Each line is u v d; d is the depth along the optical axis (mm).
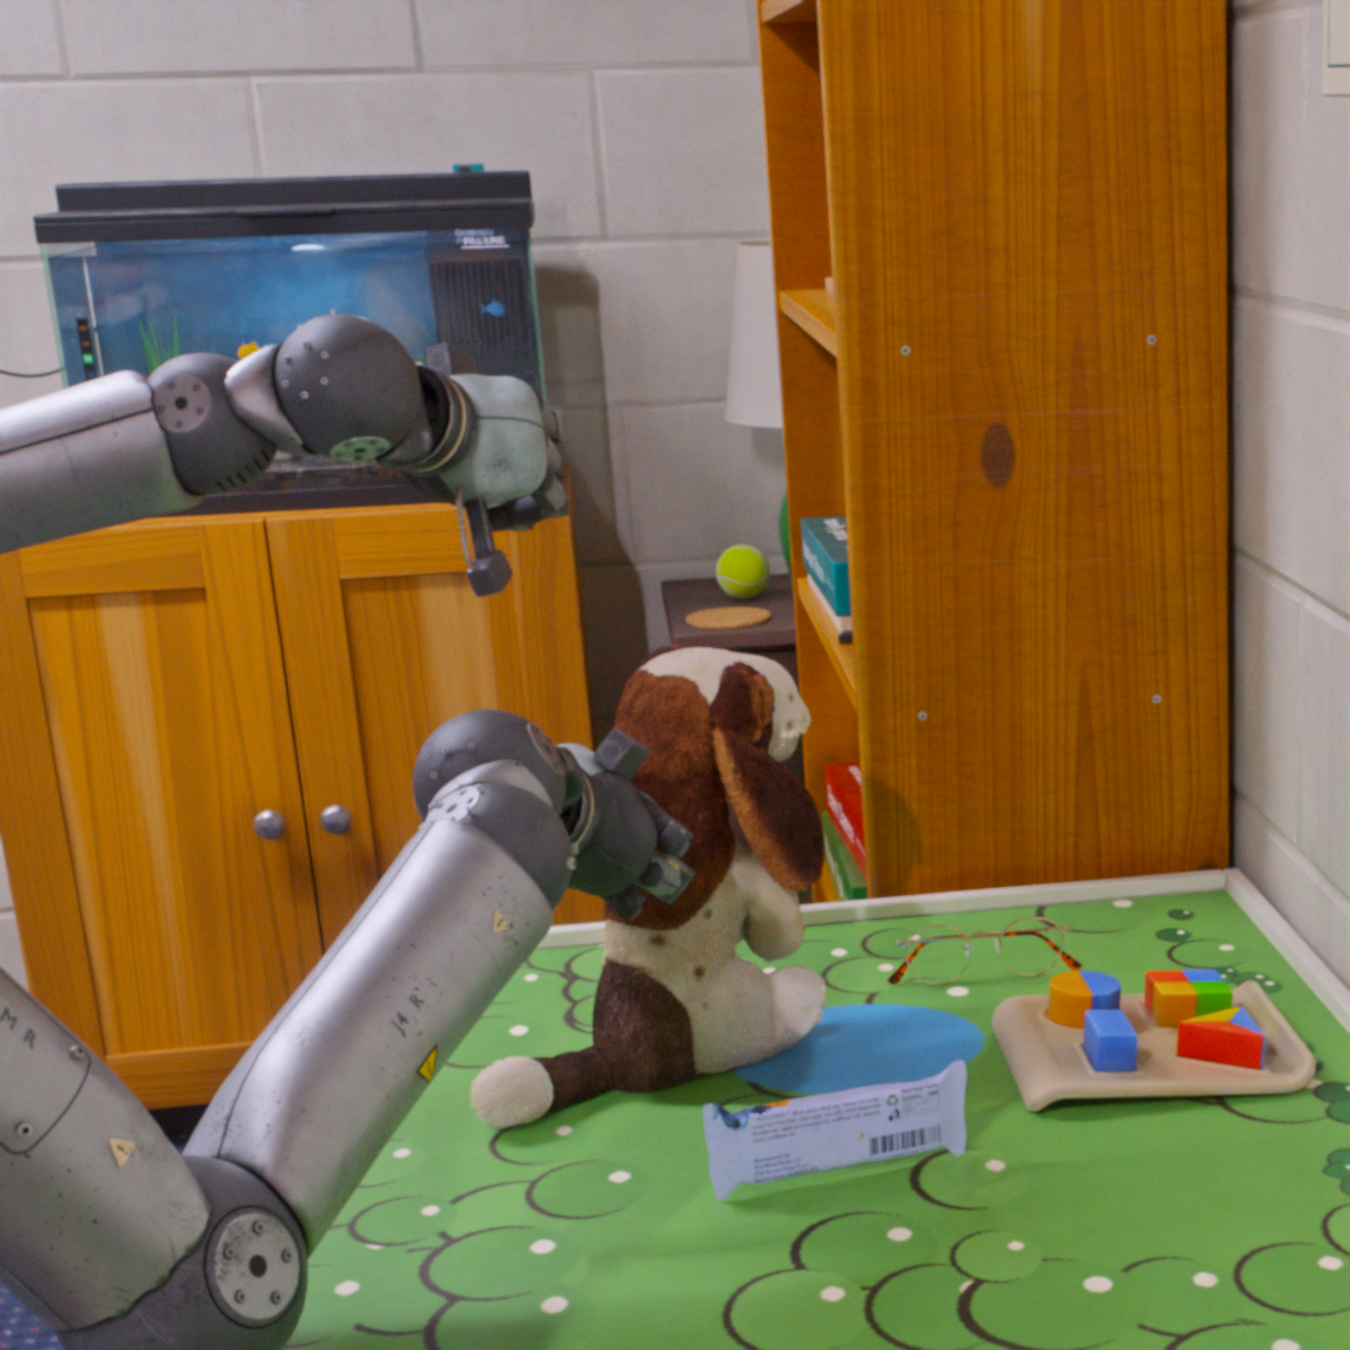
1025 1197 1380
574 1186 1409
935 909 1872
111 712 2630
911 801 1886
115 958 2718
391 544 2626
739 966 1561
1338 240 1572
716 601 2917
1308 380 1663
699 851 1511
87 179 2791
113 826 2670
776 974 1594
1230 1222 1342
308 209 2522
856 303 1754
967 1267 1297
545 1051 1616
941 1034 1628
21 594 2564
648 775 1497
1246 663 1896
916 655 1848
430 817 1148
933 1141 1418
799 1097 1529
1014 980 1727
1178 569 1869
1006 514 1827
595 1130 1487
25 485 1250
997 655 1862
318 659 2649
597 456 3010
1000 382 1794
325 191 2657
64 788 2646
